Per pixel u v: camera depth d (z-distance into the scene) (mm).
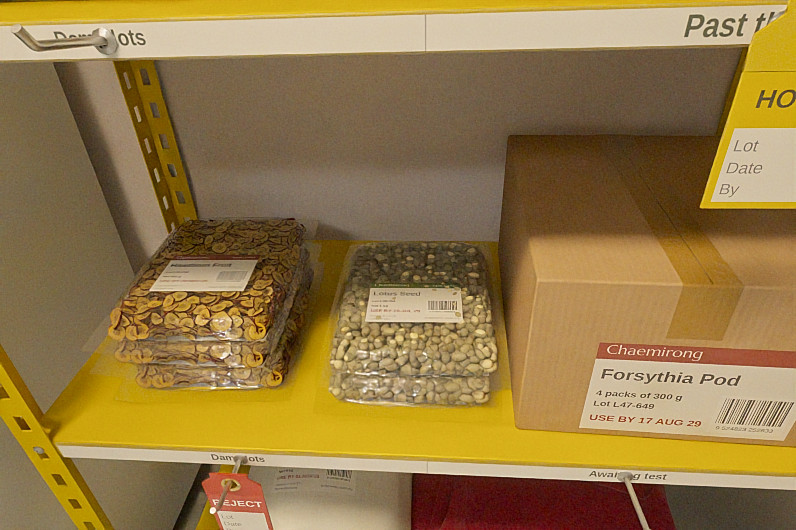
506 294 694
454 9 304
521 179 618
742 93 281
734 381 488
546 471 530
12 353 661
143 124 803
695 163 638
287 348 641
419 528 964
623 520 969
